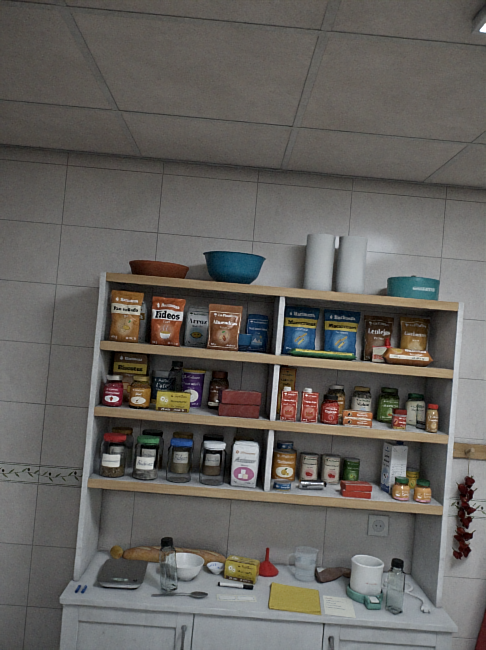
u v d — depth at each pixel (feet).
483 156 6.701
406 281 7.142
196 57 4.885
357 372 7.896
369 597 6.754
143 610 6.405
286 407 6.953
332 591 7.084
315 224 7.924
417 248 7.949
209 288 6.881
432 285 7.140
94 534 7.444
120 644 6.416
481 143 6.298
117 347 6.842
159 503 7.798
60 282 7.828
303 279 7.904
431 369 6.922
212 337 6.991
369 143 6.587
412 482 7.567
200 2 4.066
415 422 7.526
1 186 7.836
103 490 7.784
